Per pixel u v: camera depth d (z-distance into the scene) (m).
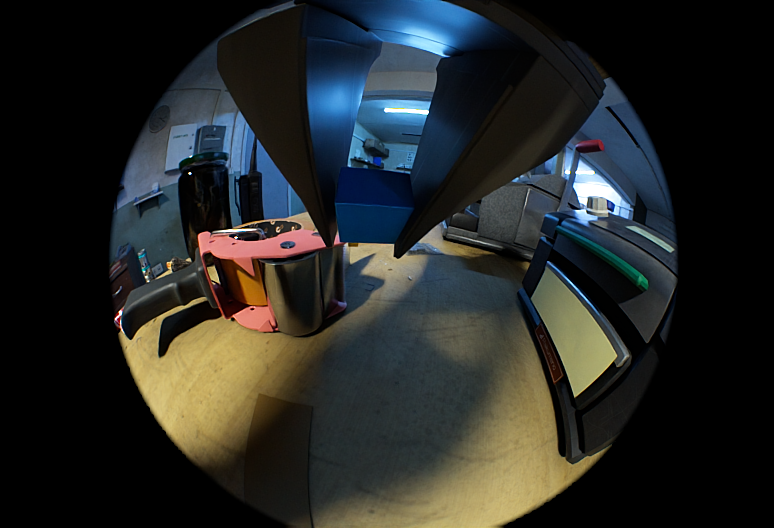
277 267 0.075
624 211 1.087
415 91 1.484
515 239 0.338
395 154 5.834
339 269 0.124
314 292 0.097
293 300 0.086
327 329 0.115
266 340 0.091
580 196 2.665
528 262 0.322
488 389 0.080
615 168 0.777
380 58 1.060
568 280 0.082
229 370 0.059
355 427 0.057
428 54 0.902
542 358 0.096
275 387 0.064
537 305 0.114
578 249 0.077
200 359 0.051
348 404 0.068
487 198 0.326
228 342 0.075
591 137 0.815
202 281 0.068
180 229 0.758
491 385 0.082
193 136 0.476
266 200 1.964
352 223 0.053
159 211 0.430
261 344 0.086
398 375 0.090
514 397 0.070
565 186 0.240
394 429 0.059
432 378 0.089
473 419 0.062
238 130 1.045
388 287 0.176
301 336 0.103
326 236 0.060
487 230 0.354
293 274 0.081
